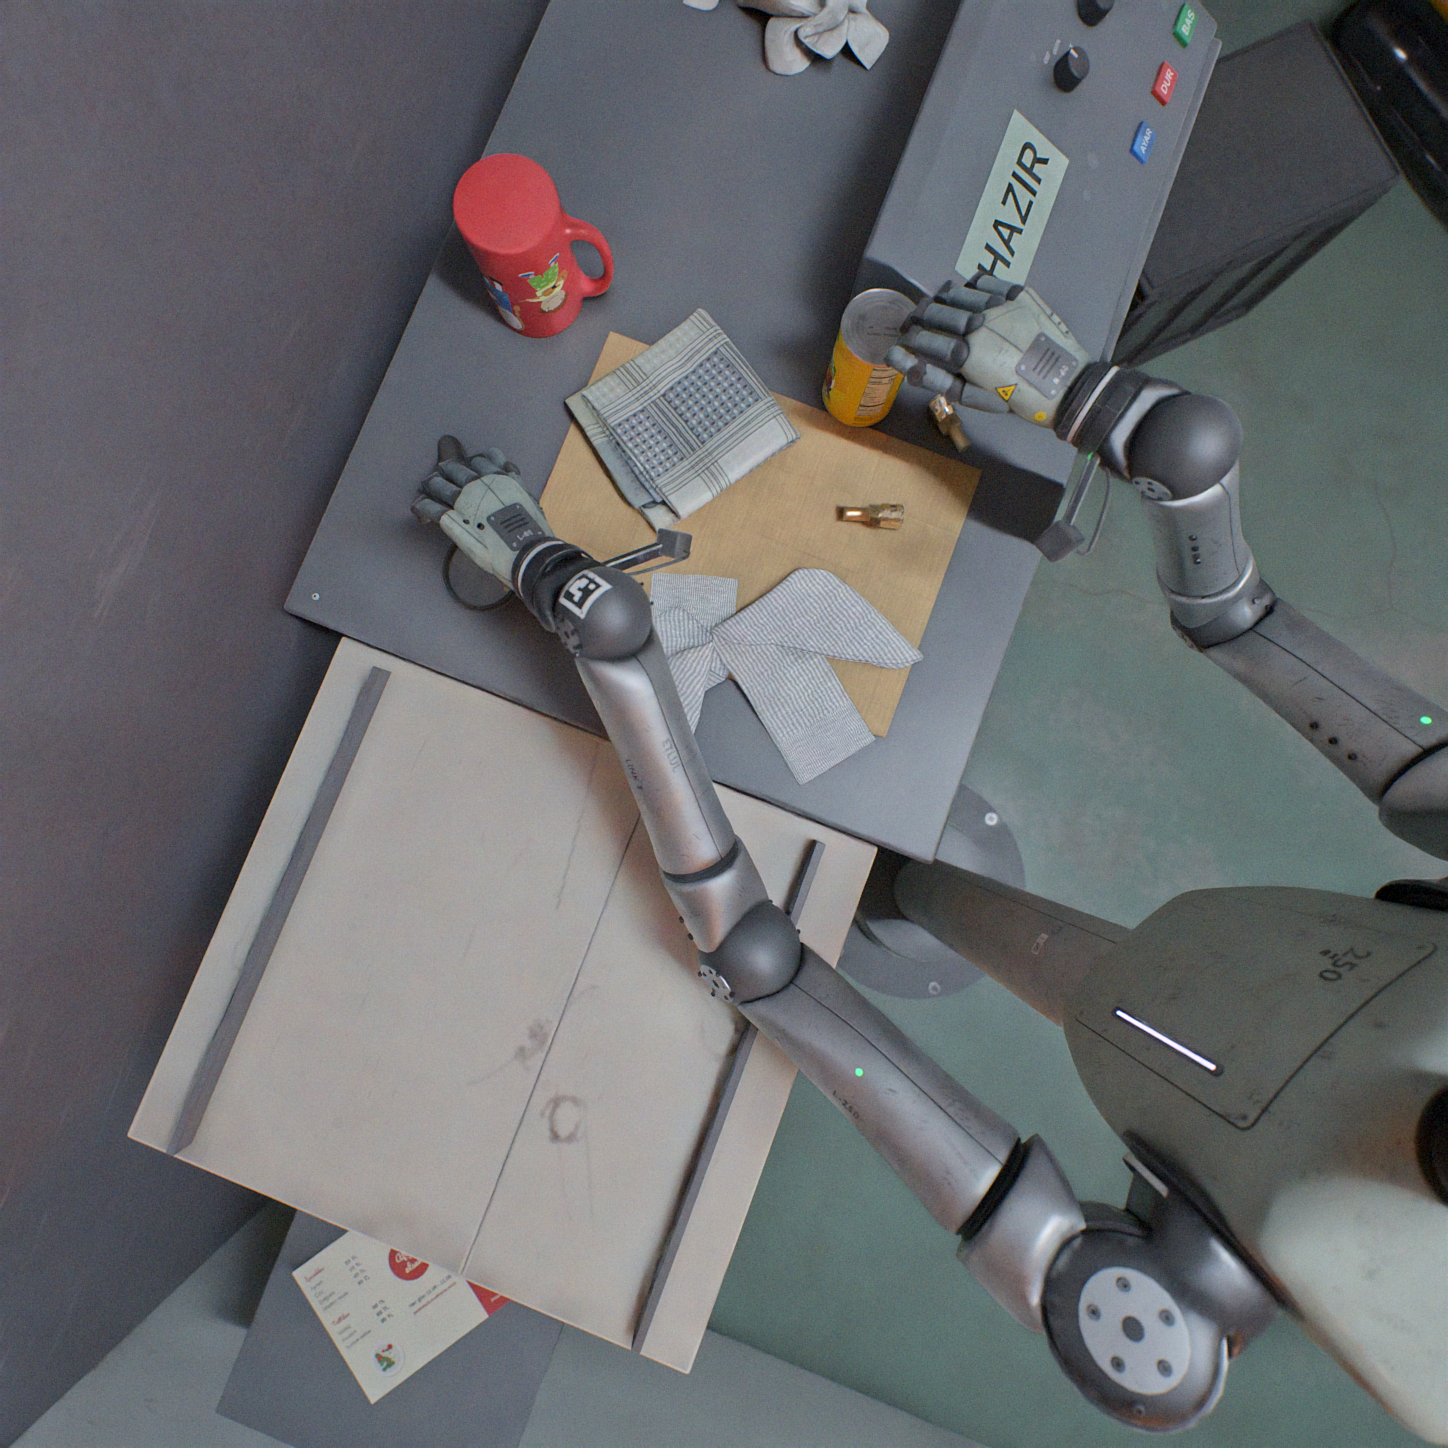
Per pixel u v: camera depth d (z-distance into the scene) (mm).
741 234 751
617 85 766
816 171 757
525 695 711
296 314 728
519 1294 730
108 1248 1014
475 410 736
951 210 639
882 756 705
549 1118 744
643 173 757
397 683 783
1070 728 1759
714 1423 1408
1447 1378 395
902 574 716
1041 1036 1697
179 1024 753
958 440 715
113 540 627
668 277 748
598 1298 729
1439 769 542
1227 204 1423
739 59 768
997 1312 1646
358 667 784
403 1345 984
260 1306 992
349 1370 985
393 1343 984
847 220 752
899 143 760
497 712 780
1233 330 1844
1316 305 1849
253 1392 983
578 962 757
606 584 504
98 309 546
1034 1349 1639
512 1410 980
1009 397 545
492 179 626
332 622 717
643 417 712
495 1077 748
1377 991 453
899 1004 1704
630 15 773
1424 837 570
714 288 746
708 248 750
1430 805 545
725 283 747
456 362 740
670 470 704
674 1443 1334
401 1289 990
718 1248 733
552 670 713
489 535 569
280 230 674
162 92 533
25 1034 733
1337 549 1795
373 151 747
